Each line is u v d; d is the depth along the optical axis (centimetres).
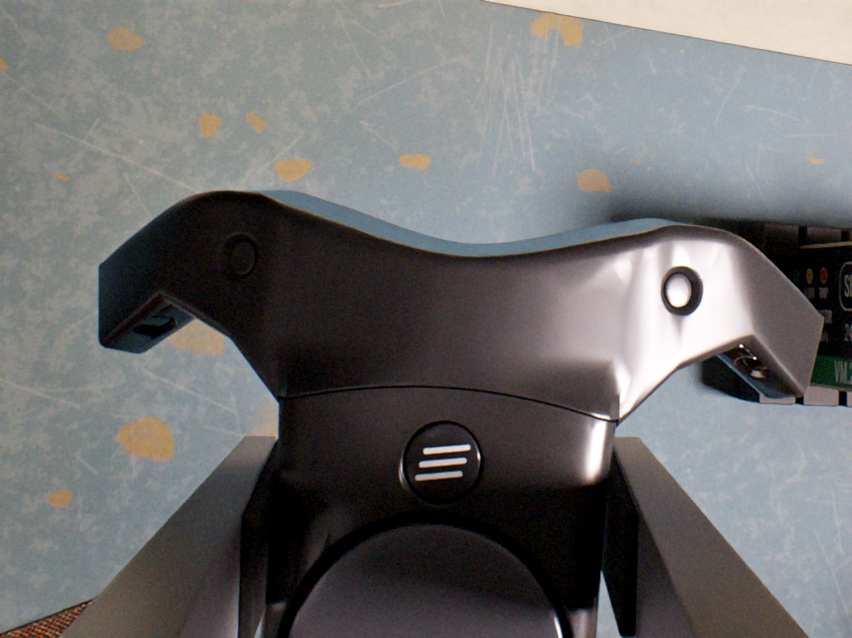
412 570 17.4
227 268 19.1
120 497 35.4
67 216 36.3
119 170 36.9
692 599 13.9
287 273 18.6
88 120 37.0
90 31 37.4
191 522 15.9
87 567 34.9
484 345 17.9
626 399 18.6
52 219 36.2
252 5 38.9
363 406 17.7
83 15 37.5
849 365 36.2
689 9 43.0
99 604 13.4
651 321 18.9
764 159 42.5
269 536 17.7
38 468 35.0
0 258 35.7
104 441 35.5
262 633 17.6
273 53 38.8
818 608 40.2
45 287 35.8
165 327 20.3
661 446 39.8
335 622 17.3
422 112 39.7
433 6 40.4
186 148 37.6
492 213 39.7
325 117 38.8
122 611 13.2
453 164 39.6
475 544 17.5
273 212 18.9
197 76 38.0
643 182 41.2
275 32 38.9
